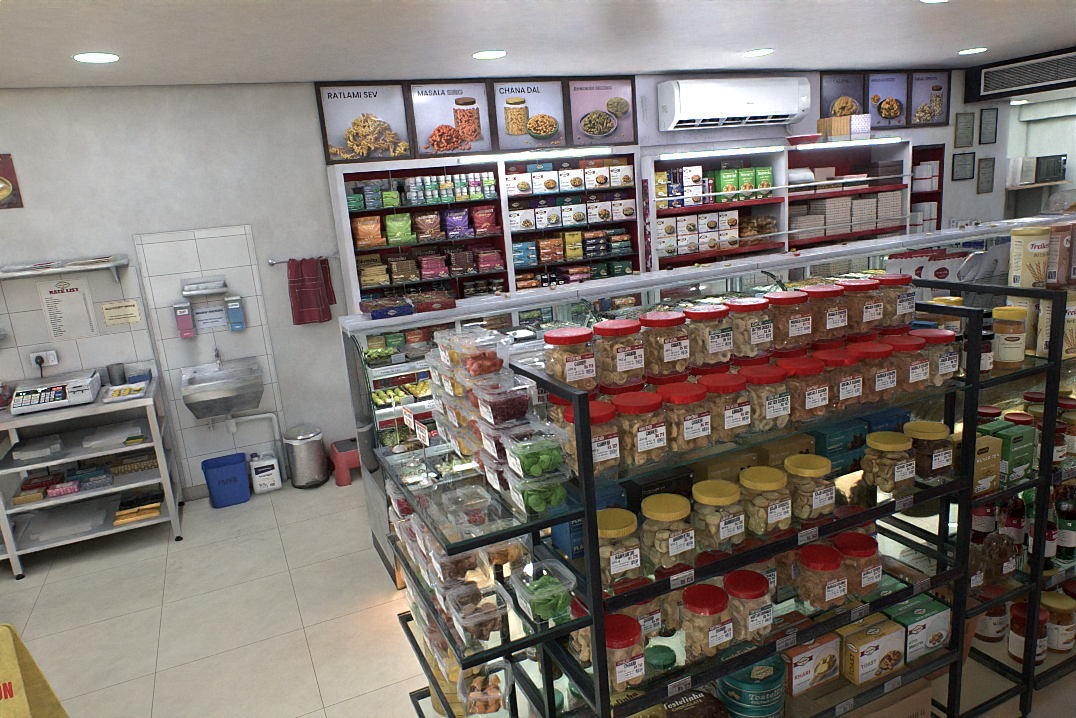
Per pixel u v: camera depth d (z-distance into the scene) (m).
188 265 4.590
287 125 4.687
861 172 6.536
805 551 1.925
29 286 4.263
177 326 4.626
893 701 2.097
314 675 2.925
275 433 4.965
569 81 5.417
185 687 2.921
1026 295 2.113
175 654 3.149
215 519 4.523
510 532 1.430
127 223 4.416
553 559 1.752
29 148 4.150
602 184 5.397
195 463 4.818
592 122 5.554
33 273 4.047
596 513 1.504
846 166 6.684
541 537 1.868
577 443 1.473
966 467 1.995
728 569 1.679
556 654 1.828
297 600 3.500
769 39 4.617
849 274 5.004
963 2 4.001
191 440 4.783
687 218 5.630
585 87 5.479
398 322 3.602
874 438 1.938
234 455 4.854
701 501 1.684
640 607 1.785
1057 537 2.328
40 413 3.904
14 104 4.086
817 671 2.000
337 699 2.771
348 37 3.560
